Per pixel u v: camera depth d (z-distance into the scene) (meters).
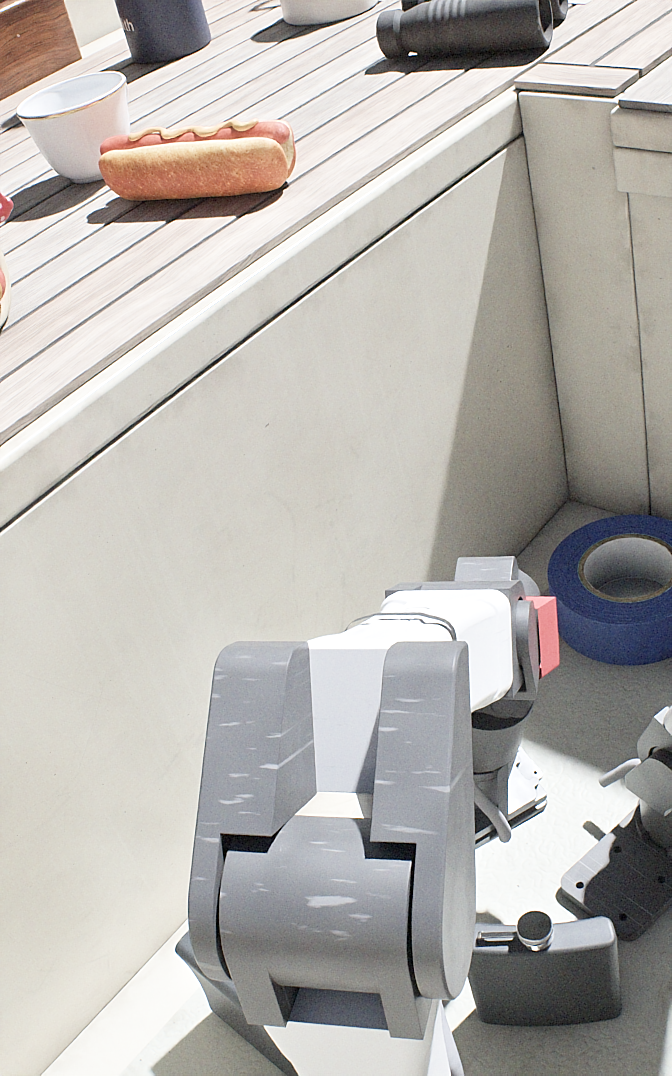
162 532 0.737
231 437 0.761
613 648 0.962
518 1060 0.729
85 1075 0.781
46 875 0.740
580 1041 0.730
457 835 0.401
